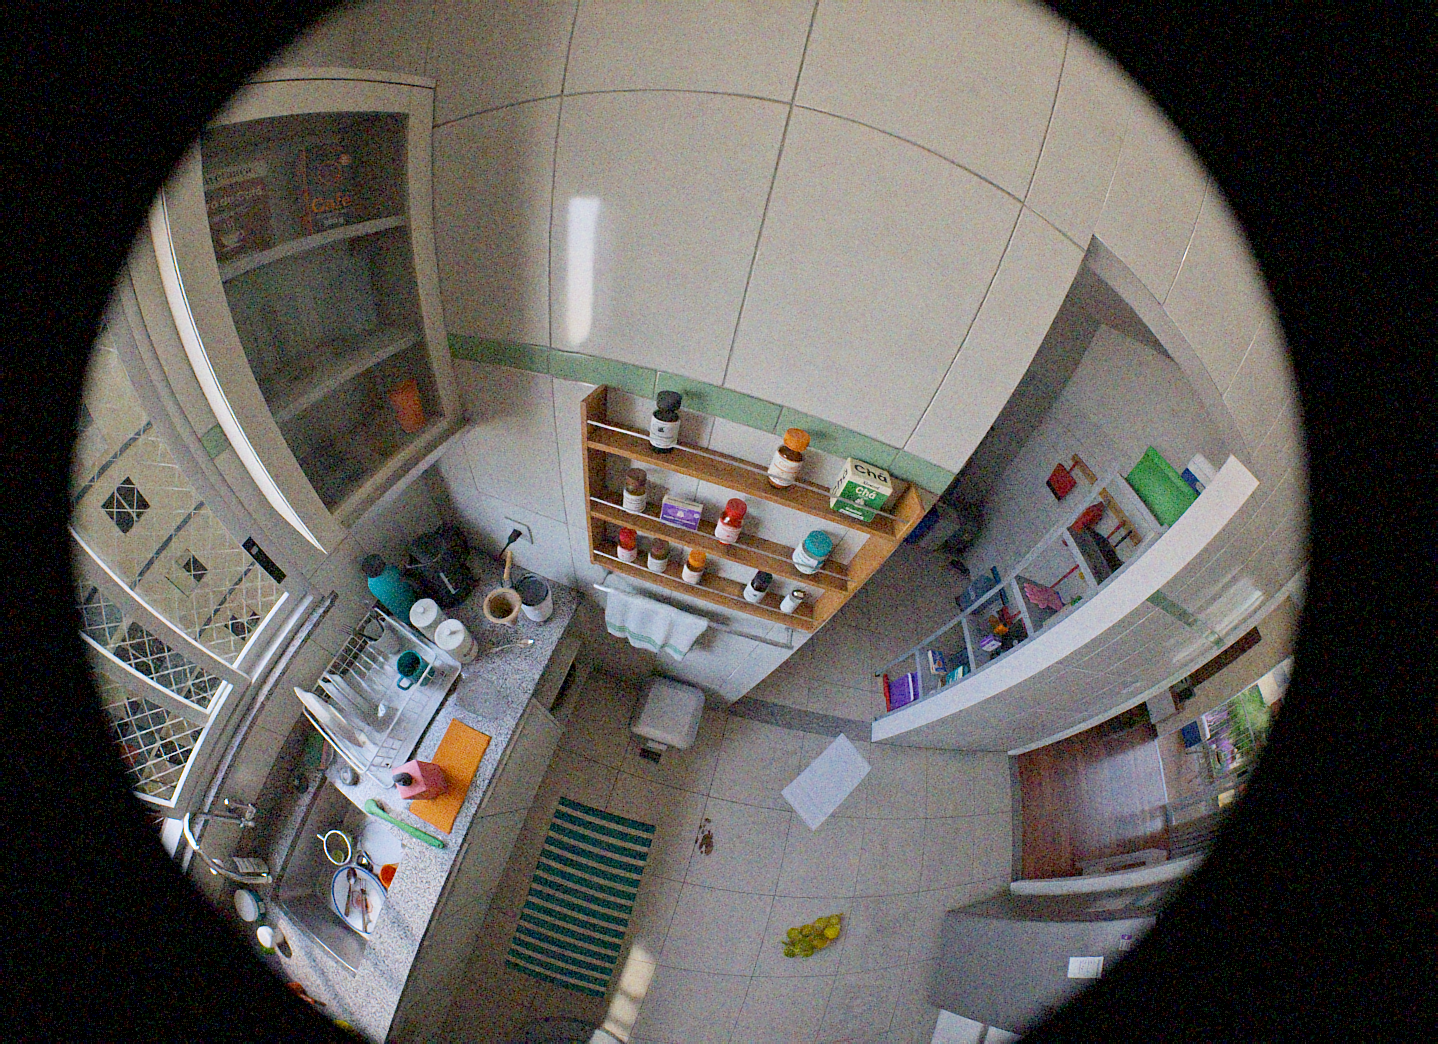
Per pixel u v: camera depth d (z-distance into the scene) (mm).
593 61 194
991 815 1196
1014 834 1063
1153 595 425
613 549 815
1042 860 862
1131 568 521
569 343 506
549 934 727
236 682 319
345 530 432
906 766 1485
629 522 659
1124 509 1166
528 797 1033
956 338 343
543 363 543
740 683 1283
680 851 1127
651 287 418
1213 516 250
